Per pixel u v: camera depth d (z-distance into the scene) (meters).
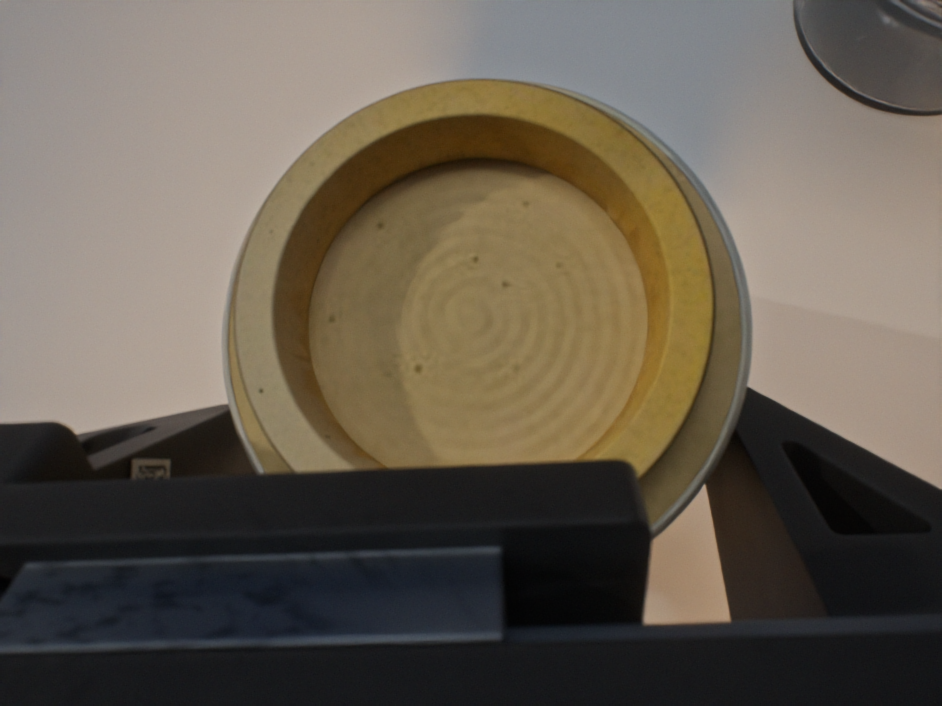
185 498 0.058
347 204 0.099
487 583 0.052
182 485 0.060
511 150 0.099
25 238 0.203
